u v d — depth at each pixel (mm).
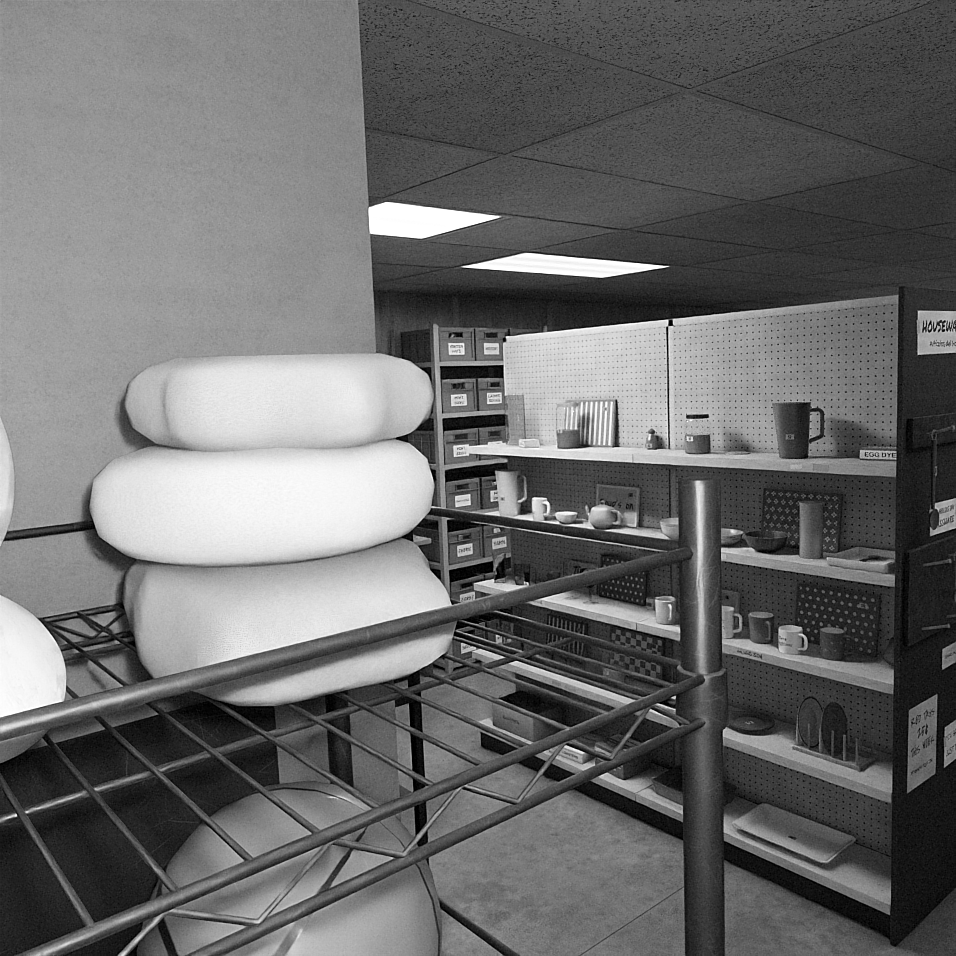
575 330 3836
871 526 2870
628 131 2161
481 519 681
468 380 5356
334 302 918
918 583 2575
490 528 5552
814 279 5752
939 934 2714
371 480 512
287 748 437
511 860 3236
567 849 3296
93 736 724
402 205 2946
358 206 930
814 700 2999
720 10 1466
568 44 1587
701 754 527
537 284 5415
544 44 1575
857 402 2865
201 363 504
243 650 449
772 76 1803
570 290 5855
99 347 767
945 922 2772
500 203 2955
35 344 733
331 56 899
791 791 3208
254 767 821
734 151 2394
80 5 741
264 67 852
